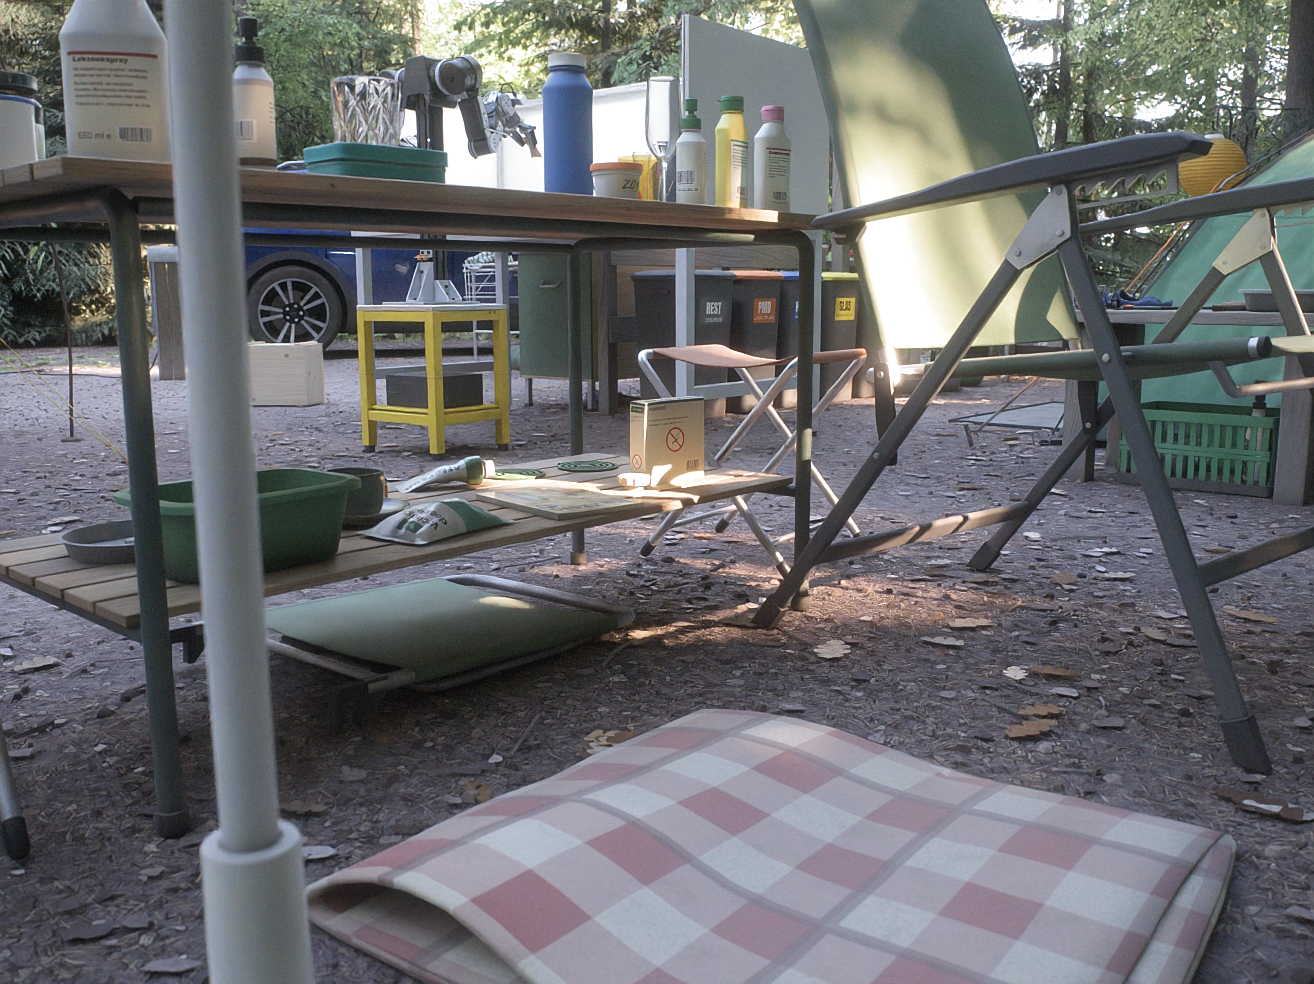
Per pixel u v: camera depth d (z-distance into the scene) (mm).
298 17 11503
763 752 1192
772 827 1039
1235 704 1239
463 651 1500
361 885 970
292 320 9032
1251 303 2810
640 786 1072
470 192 1239
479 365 4979
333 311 9092
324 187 1107
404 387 3718
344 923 912
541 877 884
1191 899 931
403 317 3589
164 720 1076
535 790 1093
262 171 1057
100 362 9046
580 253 2106
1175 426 3660
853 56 1690
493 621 1684
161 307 6989
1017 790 1150
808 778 1148
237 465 470
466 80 3485
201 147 446
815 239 4011
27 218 1128
